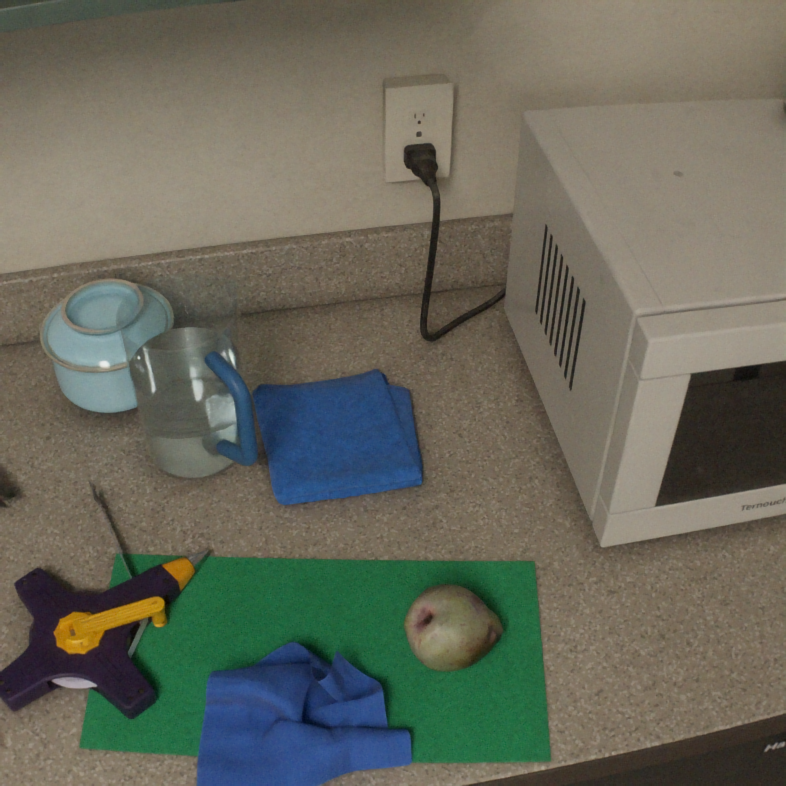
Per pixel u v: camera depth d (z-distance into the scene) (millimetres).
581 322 968
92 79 1034
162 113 1077
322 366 1190
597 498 992
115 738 866
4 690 872
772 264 882
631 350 856
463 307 1260
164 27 1011
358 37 1058
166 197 1147
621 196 950
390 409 1116
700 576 985
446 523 1035
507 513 1043
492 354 1203
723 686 900
